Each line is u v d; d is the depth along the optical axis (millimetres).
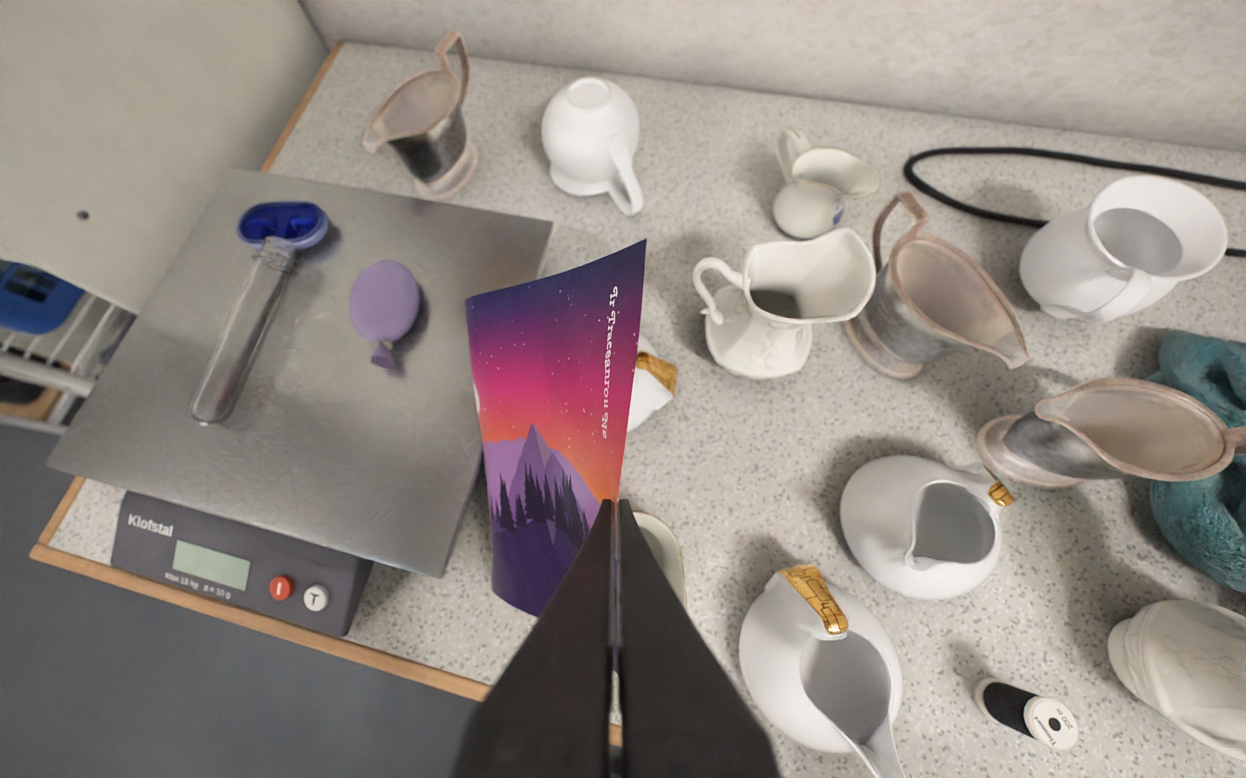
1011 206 426
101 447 346
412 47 548
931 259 341
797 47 448
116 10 365
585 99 390
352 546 312
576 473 228
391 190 473
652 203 449
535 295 253
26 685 1136
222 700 1102
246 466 335
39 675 1142
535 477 267
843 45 437
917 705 302
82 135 361
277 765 1051
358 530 315
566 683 104
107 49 365
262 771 1049
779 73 475
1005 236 416
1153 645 272
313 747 1059
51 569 1229
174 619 1169
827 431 365
